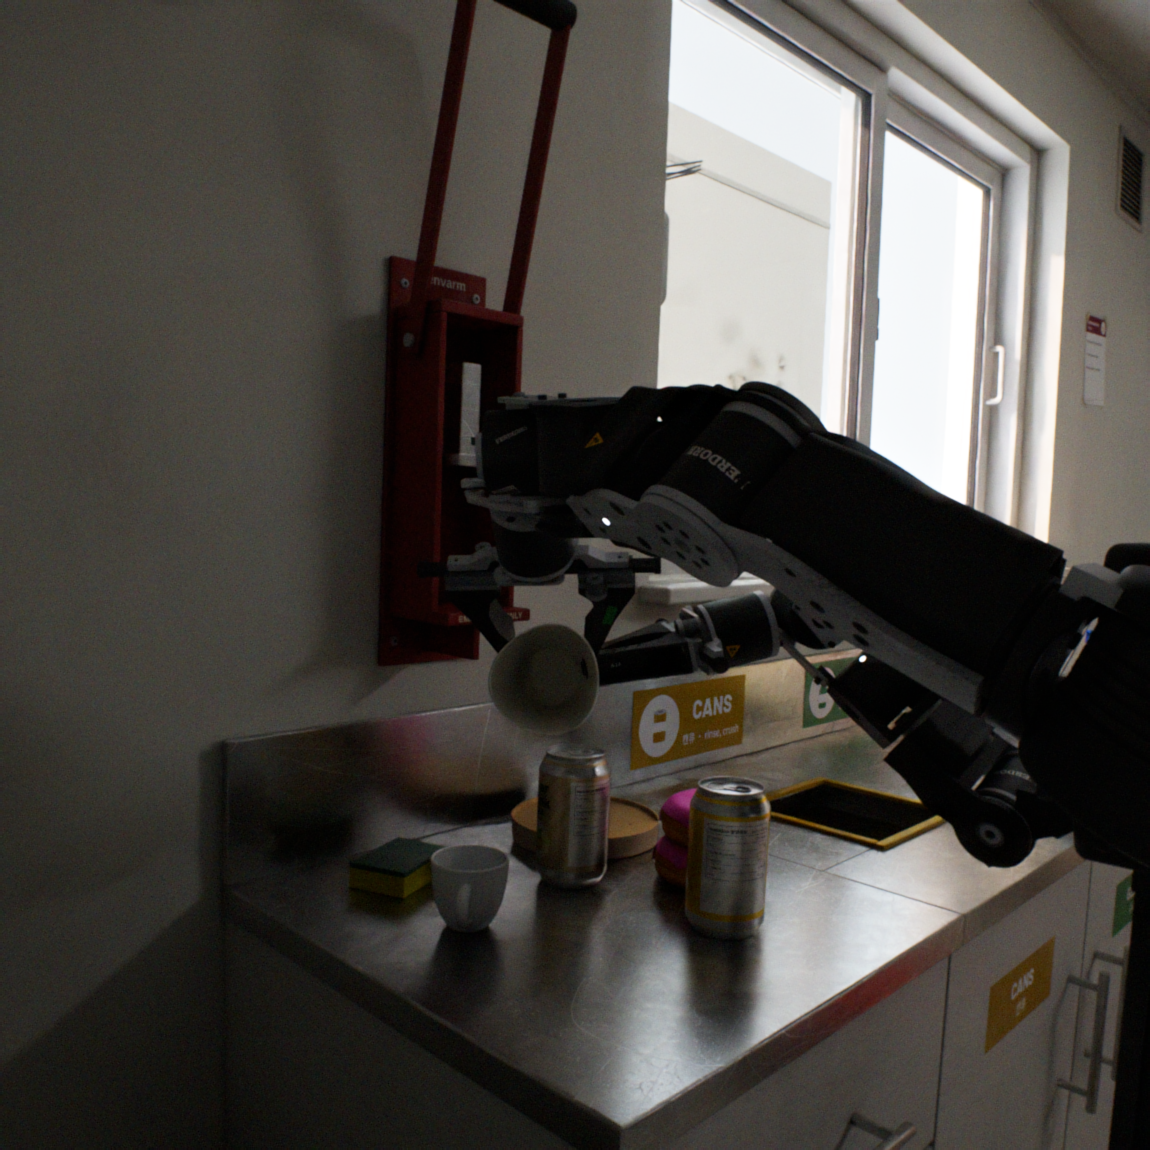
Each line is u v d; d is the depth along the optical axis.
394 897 0.873
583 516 0.546
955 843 1.074
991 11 1.890
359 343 0.955
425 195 0.996
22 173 0.734
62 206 0.757
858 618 0.417
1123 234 2.530
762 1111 0.681
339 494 0.952
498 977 0.732
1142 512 2.809
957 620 0.386
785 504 0.433
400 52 0.961
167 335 0.823
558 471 0.541
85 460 0.784
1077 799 0.354
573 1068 0.615
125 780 0.825
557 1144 0.597
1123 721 0.350
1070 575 0.375
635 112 1.203
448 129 0.902
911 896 0.918
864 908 0.887
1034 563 0.389
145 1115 0.856
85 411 0.781
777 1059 0.668
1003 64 1.943
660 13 1.222
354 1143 0.754
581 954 0.776
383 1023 0.722
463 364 0.970
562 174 1.125
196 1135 0.891
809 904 0.892
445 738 1.045
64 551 0.778
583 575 0.733
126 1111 0.843
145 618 0.828
